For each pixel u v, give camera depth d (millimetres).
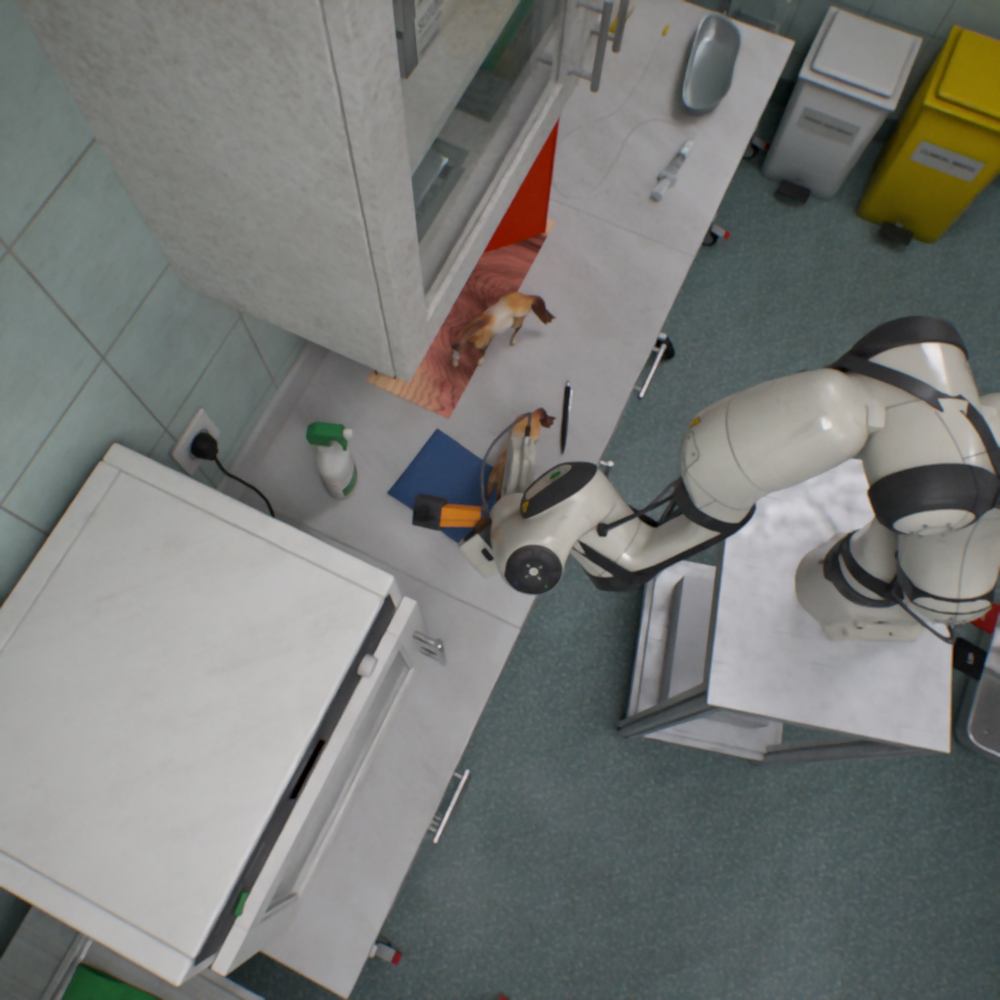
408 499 1421
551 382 1497
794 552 1398
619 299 1552
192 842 842
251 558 935
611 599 2294
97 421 984
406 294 837
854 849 2100
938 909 2059
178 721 879
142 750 869
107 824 846
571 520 988
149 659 898
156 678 892
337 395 1484
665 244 1592
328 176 674
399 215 731
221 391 1233
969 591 984
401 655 1133
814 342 2551
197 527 945
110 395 986
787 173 2678
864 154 2775
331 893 1231
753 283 2614
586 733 2181
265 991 1986
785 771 2157
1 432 844
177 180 794
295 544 940
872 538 1157
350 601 921
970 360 2538
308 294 886
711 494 860
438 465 1441
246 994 1128
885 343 790
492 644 1349
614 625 2271
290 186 713
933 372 764
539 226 1566
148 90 681
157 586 924
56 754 867
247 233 825
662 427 2457
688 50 1741
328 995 1985
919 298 2604
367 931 1216
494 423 1471
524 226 1548
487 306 1541
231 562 933
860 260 2645
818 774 2156
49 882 829
